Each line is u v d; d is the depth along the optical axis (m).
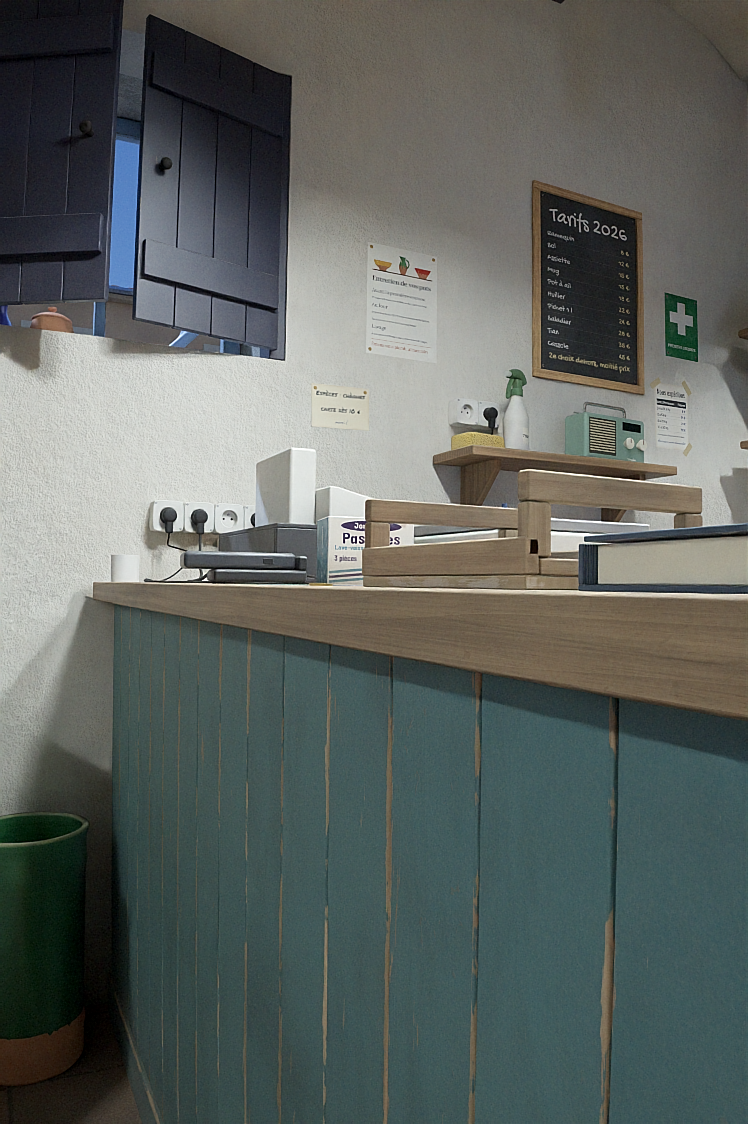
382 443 2.091
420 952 0.509
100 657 1.770
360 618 0.501
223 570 1.092
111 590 1.482
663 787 0.332
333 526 0.989
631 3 2.537
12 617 1.692
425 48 2.181
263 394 1.952
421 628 0.431
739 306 2.712
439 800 0.494
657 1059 0.327
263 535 1.362
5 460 1.693
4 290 1.614
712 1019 0.303
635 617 0.290
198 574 1.871
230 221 1.868
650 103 2.557
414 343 2.140
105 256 1.601
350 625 0.514
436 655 0.417
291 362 1.985
